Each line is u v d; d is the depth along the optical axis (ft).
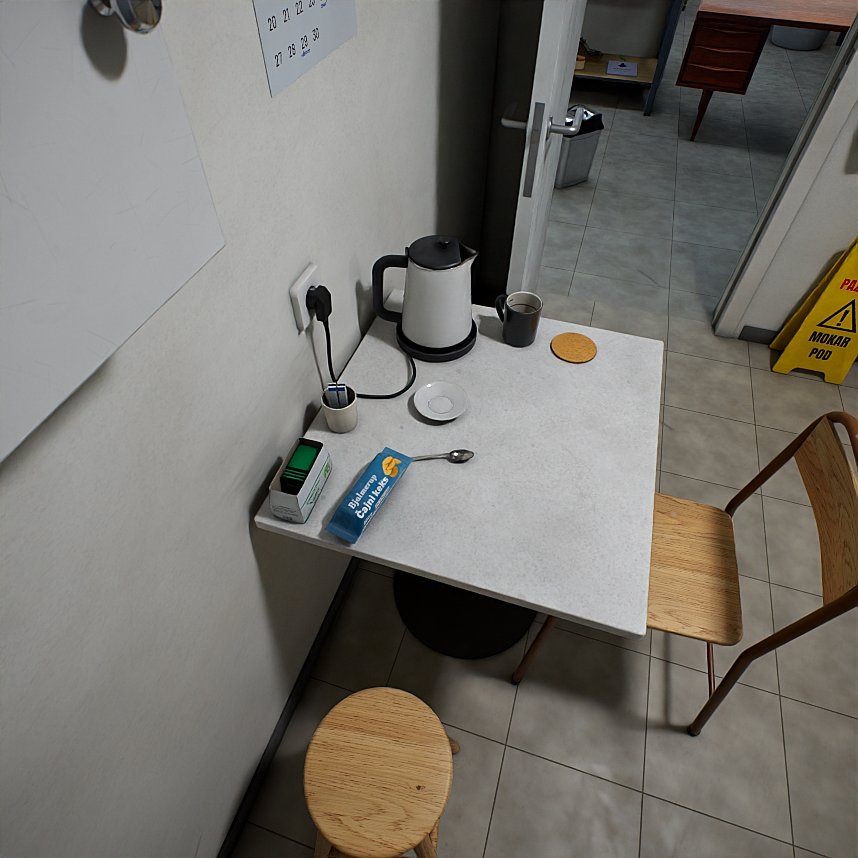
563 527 3.096
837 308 6.738
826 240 6.670
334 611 5.143
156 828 2.967
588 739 4.572
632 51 14.350
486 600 5.279
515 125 4.294
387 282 4.498
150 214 1.272
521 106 6.624
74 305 1.135
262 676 3.899
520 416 3.639
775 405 7.078
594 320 8.175
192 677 2.960
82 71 1.033
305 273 3.084
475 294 8.442
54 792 2.145
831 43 17.292
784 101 14.020
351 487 3.259
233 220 2.384
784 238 6.796
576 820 4.213
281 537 3.654
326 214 3.198
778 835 4.164
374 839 2.940
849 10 10.794
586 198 10.605
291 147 2.685
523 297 4.040
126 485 2.132
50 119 0.996
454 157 5.567
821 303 6.756
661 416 6.936
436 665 4.946
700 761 4.476
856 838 4.156
